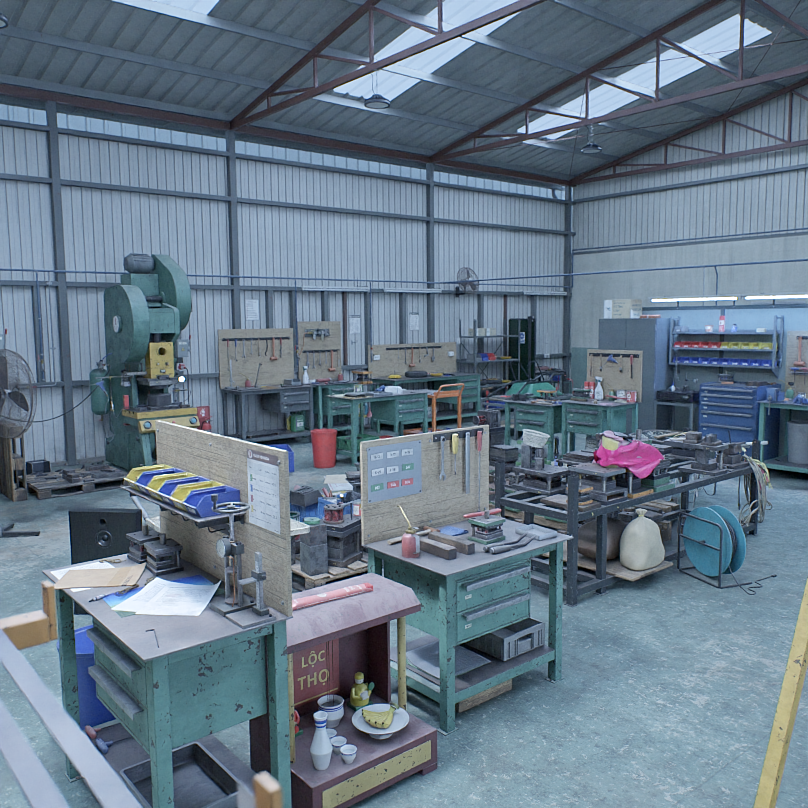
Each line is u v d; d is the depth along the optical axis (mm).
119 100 9843
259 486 2595
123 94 9860
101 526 4723
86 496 8058
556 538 3766
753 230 13096
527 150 13914
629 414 10223
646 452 5339
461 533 3850
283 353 11649
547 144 13592
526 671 3700
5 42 8392
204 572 2971
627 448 5170
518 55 10032
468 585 3352
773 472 8941
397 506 3589
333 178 12138
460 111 11845
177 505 2747
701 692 3728
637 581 5302
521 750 3244
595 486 5128
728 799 2901
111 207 9997
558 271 15817
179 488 2779
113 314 8797
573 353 16083
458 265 14026
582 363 15925
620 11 9437
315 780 2762
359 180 12455
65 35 8389
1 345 9093
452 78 10643
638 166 14691
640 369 8607
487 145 12220
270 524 2556
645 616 4681
